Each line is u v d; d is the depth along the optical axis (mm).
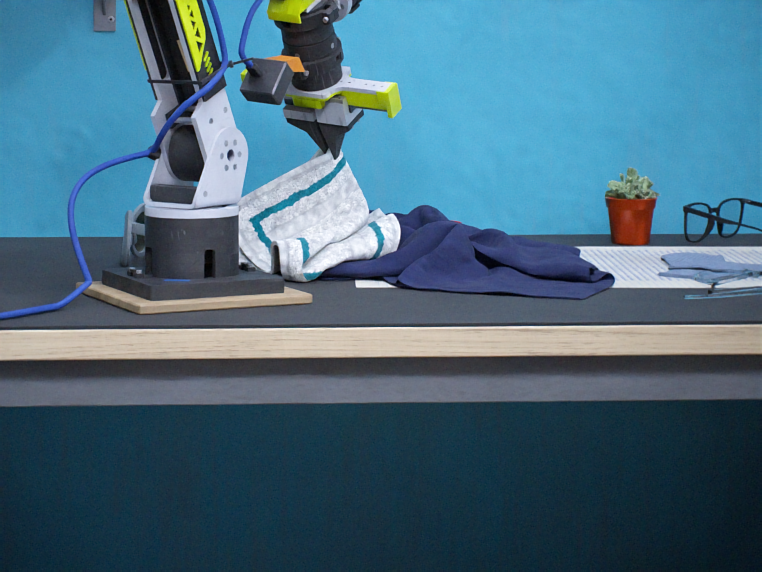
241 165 2125
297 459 2730
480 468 2745
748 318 1989
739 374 2017
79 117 2684
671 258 2404
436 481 2742
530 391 2006
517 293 2133
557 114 2718
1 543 2716
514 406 2741
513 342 1964
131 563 2727
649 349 1971
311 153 2704
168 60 2113
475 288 2177
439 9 2700
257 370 1990
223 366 1988
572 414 2747
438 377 2000
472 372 2002
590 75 2717
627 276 2293
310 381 1994
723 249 2548
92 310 2036
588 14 2712
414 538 2746
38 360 1978
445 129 2711
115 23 2674
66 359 1941
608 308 2054
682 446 2758
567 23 2711
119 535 2724
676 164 2732
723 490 2765
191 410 2718
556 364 2006
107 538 2723
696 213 2579
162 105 2112
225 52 2087
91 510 2719
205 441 2722
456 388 2002
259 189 2340
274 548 2736
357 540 2742
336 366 1994
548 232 2728
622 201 2584
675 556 2767
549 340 1965
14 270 2341
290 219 2341
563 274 2227
